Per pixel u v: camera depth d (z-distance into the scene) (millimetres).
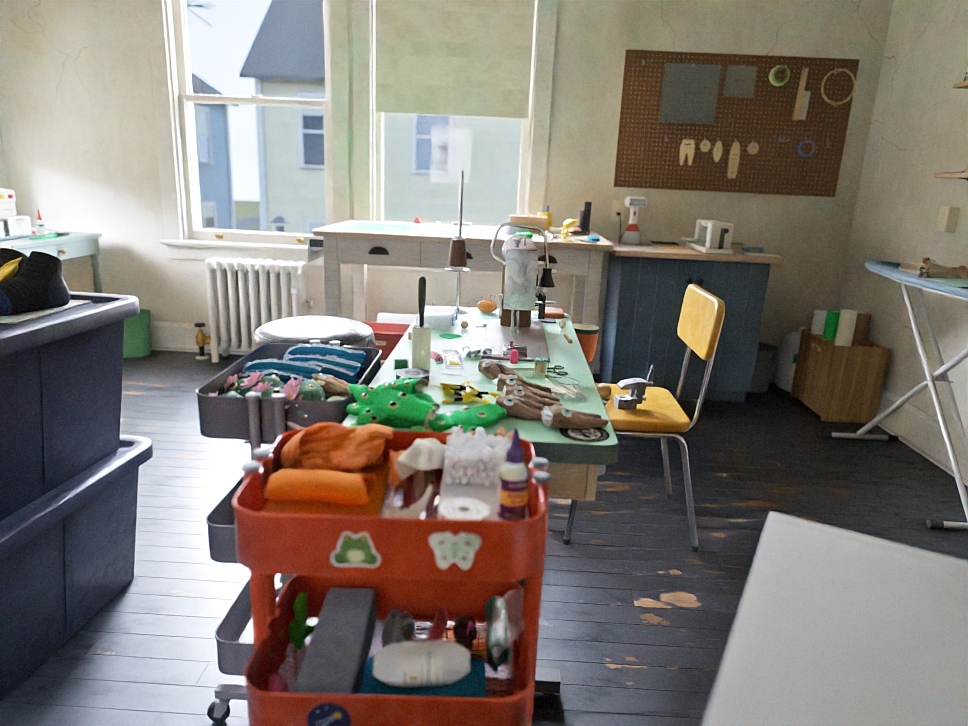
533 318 2216
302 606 1173
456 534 868
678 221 4057
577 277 4010
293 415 1289
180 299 4298
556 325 2154
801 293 4147
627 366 3763
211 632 1758
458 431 1110
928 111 3334
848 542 855
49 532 1557
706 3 3734
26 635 1543
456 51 3846
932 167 3278
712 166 3944
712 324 2061
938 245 3200
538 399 1357
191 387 3668
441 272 4191
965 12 3094
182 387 3661
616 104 3892
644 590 2028
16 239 3612
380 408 1205
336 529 863
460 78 3883
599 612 1914
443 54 3853
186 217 4194
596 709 1562
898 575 786
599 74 3852
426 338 1567
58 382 1563
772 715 568
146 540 2170
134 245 4214
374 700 936
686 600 1988
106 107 3997
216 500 2448
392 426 1219
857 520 2524
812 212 4015
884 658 644
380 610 1244
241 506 921
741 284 3617
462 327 2040
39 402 1514
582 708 1563
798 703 582
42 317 1572
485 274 4185
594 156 3973
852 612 712
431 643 1004
